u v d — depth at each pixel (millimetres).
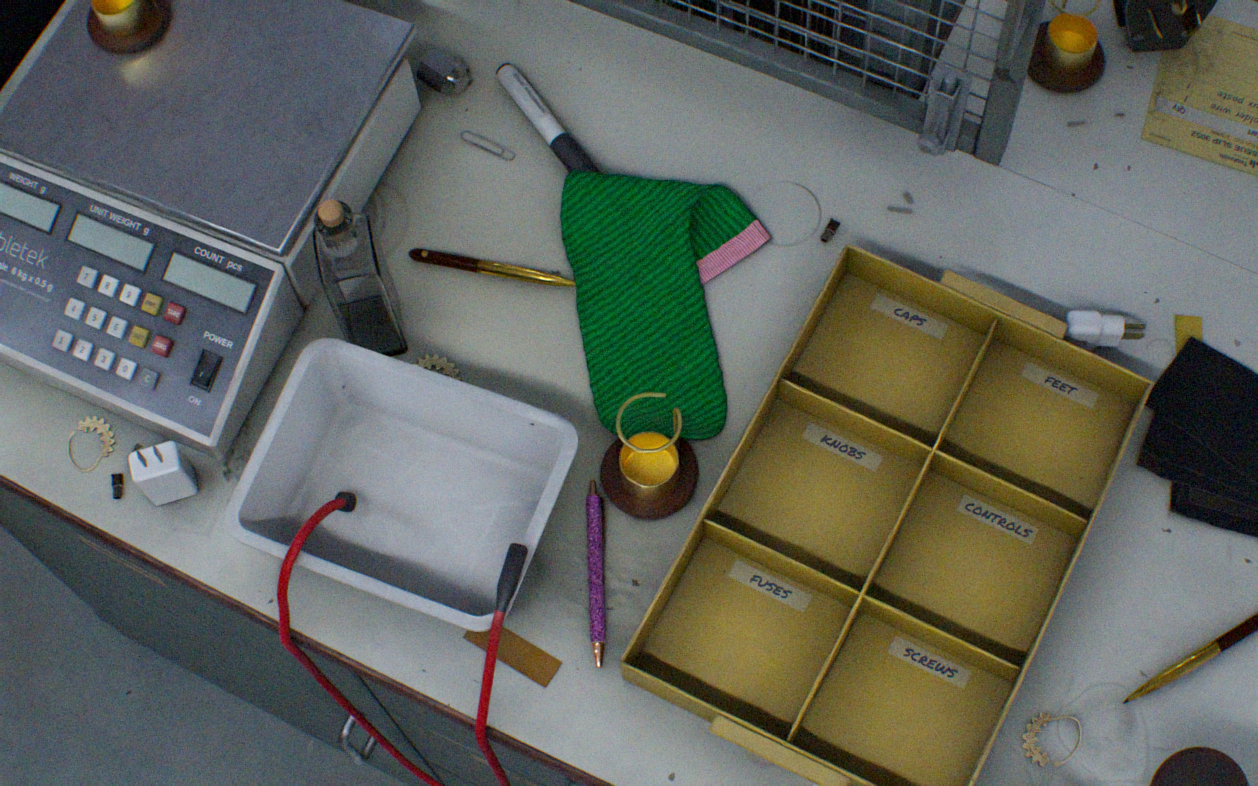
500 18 1426
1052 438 1263
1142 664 1198
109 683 2126
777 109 1385
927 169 1360
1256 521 1233
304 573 1238
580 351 1303
